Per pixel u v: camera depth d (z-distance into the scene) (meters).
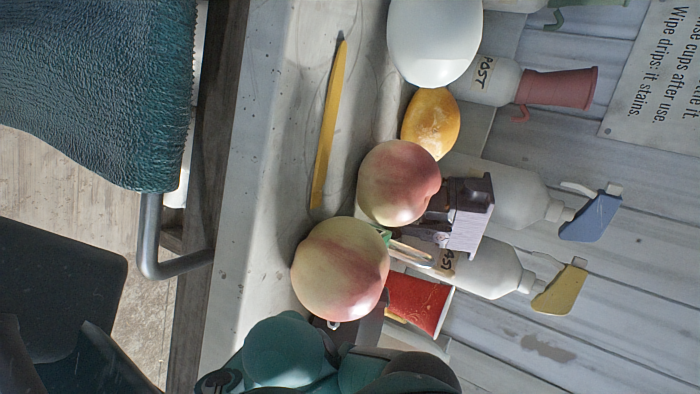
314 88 0.246
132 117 0.225
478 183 0.482
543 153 0.610
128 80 0.221
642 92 0.539
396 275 0.522
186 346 0.355
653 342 0.580
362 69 0.297
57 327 0.051
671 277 0.558
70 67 0.239
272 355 0.104
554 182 0.609
